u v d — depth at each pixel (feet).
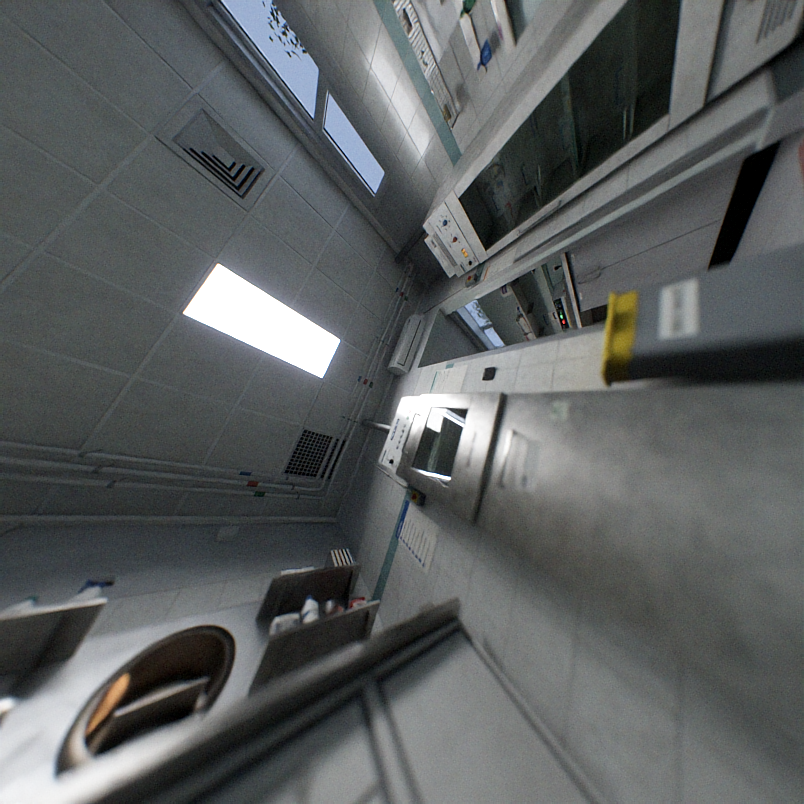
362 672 1.673
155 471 4.536
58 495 3.776
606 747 1.655
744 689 1.013
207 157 5.158
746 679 1.018
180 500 4.820
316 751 1.221
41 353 3.602
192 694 2.130
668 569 1.308
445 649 2.147
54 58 3.560
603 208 3.689
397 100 4.751
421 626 2.148
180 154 4.532
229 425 5.332
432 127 4.969
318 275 6.609
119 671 2.219
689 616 1.194
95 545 3.518
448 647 2.181
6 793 1.515
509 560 2.690
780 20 2.260
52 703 1.933
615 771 1.585
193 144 4.661
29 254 3.499
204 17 4.497
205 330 4.951
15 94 3.348
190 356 4.805
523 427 2.433
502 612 2.530
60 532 3.532
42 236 3.556
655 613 1.283
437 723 1.537
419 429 4.007
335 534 6.360
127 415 4.247
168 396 4.608
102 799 0.838
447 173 5.685
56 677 2.082
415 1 3.625
